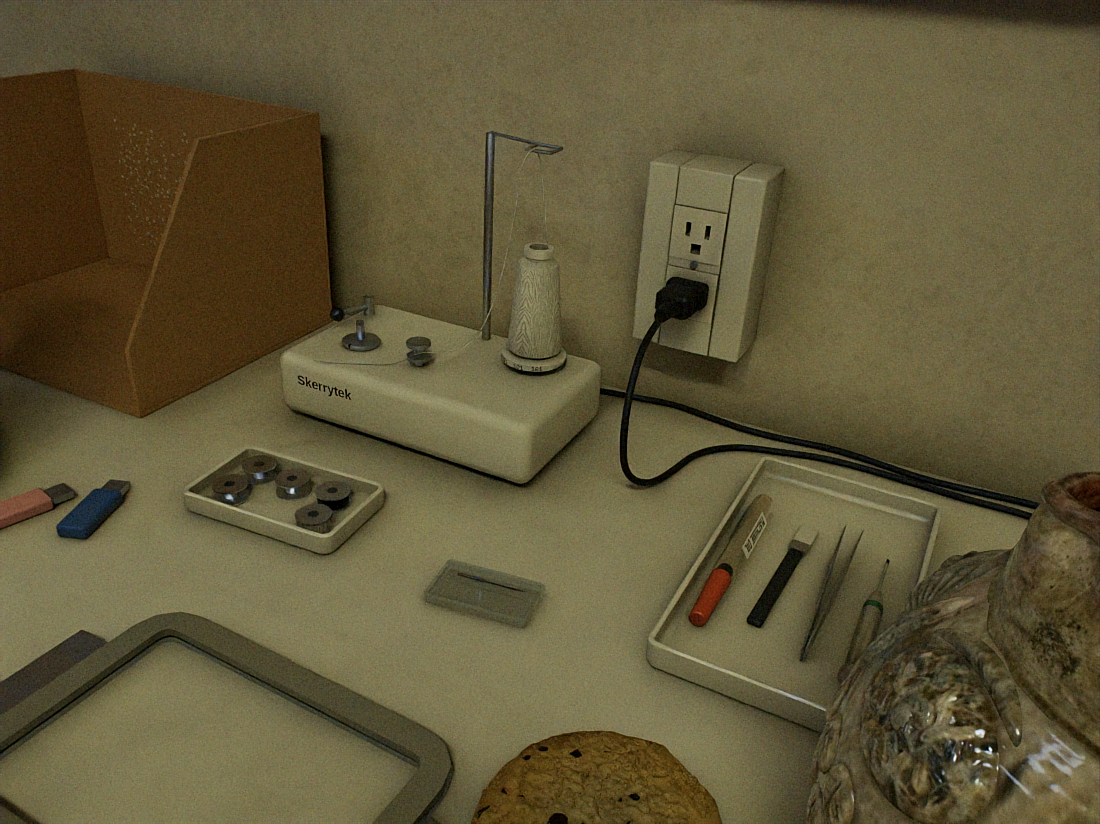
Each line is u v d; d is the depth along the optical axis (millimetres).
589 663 448
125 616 460
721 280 593
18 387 658
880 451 636
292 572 496
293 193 703
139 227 843
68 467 573
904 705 251
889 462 631
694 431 654
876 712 261
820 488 587
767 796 387
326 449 607
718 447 628
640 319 631
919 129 545
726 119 593
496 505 561
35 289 802
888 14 529
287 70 734
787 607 486
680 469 608
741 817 377
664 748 394
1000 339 572
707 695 434
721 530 526
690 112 602
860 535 536
